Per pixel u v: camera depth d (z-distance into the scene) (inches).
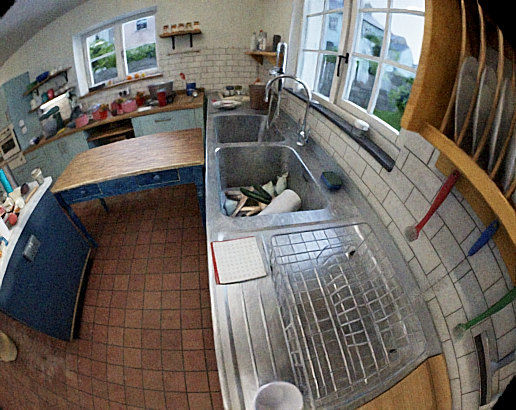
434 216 14.61
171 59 66.69
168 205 76.90
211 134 44.56
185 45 63.11
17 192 26.77
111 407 23.78
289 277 20.67
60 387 20.75
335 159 34.15
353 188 29.07
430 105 7.94
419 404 7.20
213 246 22.45
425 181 15.52
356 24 20.14
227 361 14.08
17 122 41.51
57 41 34.11
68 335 30.89
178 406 29.31
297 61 45.29
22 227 22.52
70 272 40.52
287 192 38.38
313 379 12.21
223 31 61.14
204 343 42.69
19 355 18.82
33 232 27.36
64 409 15.21
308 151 40.73
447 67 5.36
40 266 28.19
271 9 45.66
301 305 18.37
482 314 5.69
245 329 16.57
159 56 64.04
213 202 28.05
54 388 19.12
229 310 17.85
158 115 65.99
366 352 14.10
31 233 26.57
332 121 32.04
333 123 32.55
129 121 74.65
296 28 38.09
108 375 30.81
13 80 25.87
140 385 31.44
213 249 22.16
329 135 34.74
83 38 45.36
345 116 32.00
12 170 53.56
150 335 42.19
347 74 28.50
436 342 11.02
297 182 40.27
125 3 37.21
